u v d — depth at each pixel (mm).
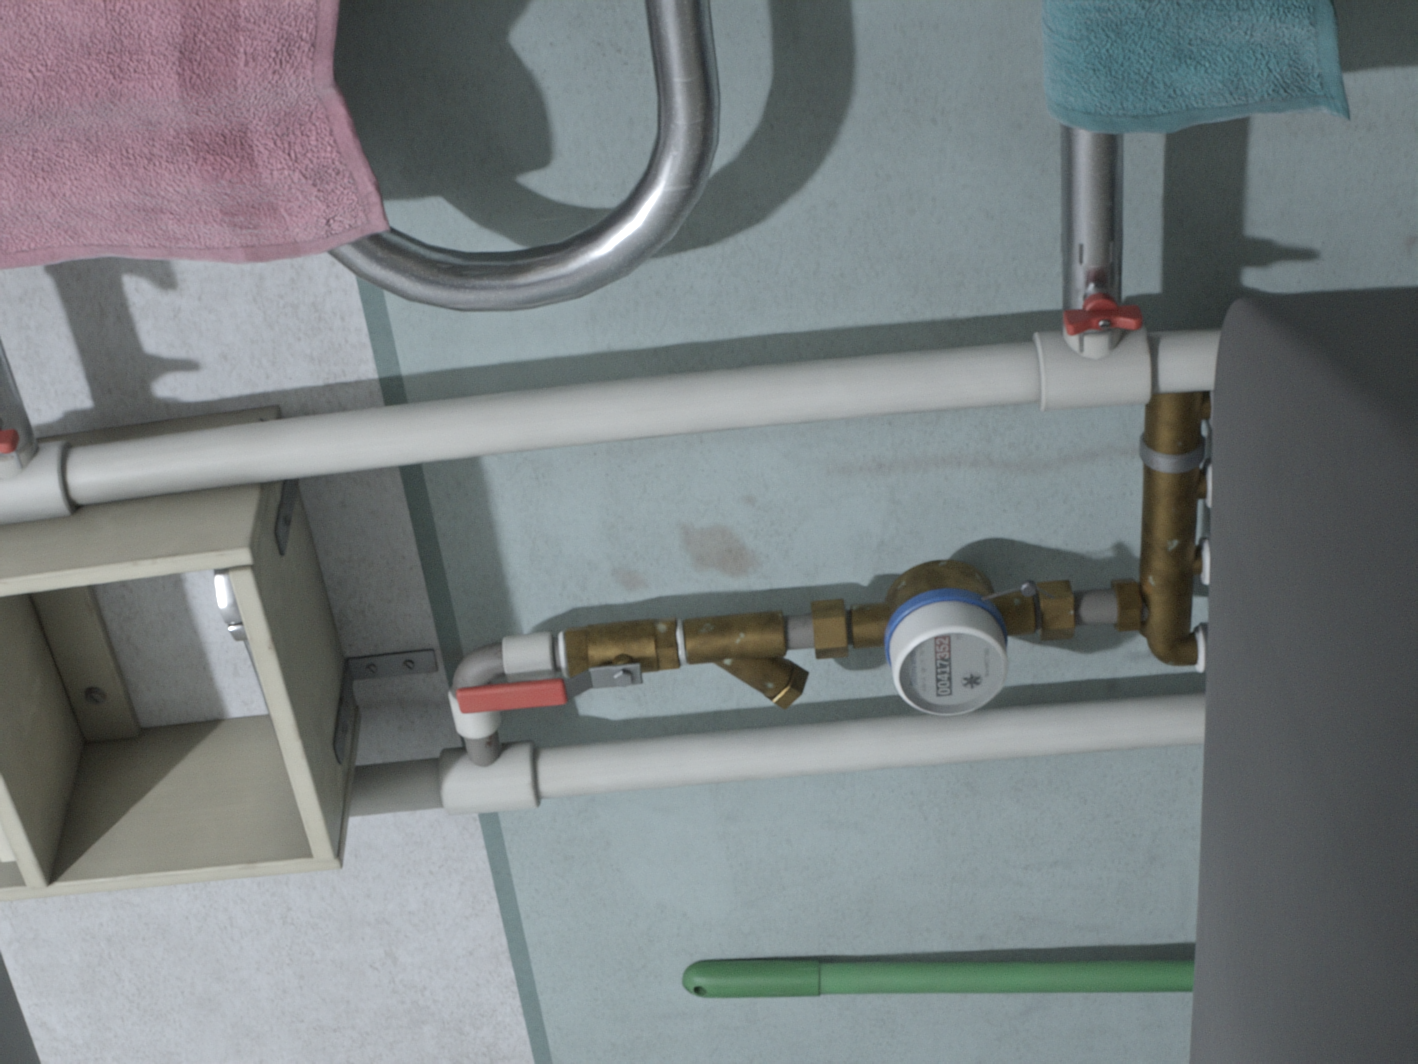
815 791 1528
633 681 1357
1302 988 51
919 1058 1729
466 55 1140
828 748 1411
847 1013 1694
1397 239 1192
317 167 1086
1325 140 1150
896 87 1144
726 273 1235
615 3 1115
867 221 1206
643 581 1400
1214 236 1200
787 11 1114
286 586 1300
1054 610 1323
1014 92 1142
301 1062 1757
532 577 1401
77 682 1460
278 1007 1710
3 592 1240
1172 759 1493
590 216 1211
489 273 1148
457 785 1438
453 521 1370
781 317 1255
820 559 1382
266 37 1032
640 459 1332
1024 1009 1684
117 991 1702
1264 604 51
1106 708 1390
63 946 1666
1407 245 1194
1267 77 1028
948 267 1225
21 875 1423
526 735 1499
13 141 1086
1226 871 60
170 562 1222
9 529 1266
